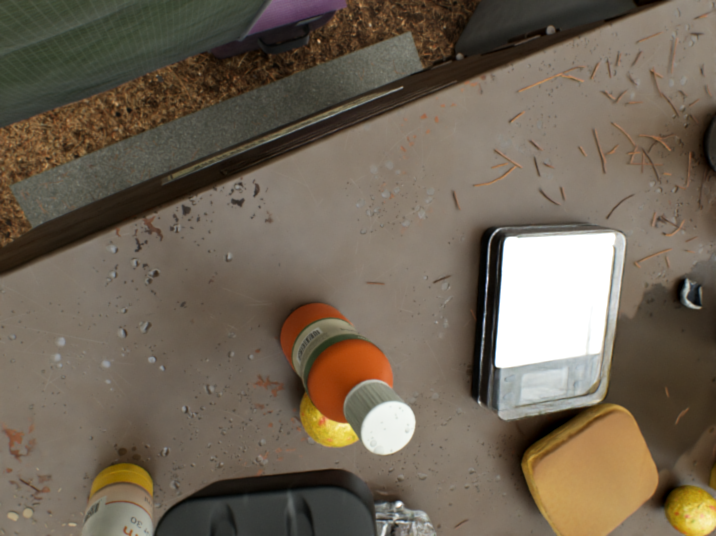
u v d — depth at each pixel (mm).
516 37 824
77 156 1167
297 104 1295
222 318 359
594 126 422
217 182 340
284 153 351
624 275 466
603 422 443
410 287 399
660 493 550
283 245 361
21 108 403
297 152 351
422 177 383
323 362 292
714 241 494
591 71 410
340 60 1305
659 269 478
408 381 417
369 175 370
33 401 331
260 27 978
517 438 466
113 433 351
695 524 511
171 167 1234
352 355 290
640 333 488
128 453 358
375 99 749
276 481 126
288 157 350
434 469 444
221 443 378
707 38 441
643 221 460
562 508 452
